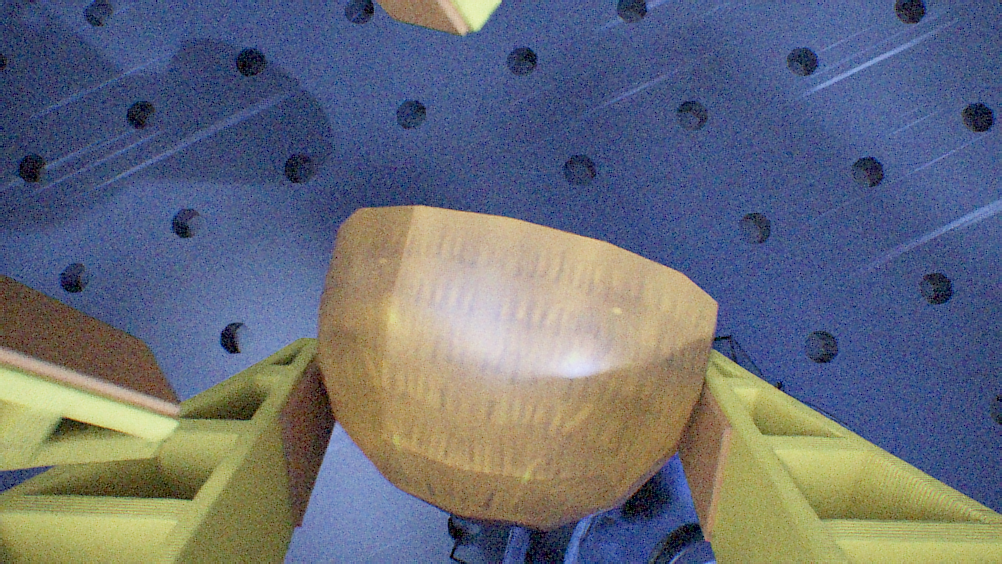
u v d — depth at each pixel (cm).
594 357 7.3
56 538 6.4
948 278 25.9
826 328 25.8
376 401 7.8
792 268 26.2
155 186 27.7
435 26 6.8
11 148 28.1
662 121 27.2
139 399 5.9
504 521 8.6
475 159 27.3
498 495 7.9
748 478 7.7
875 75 27.1
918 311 25.8
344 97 27.9
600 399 7.4
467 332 7.3
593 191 26.9
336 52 28.1
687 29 27.7
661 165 26.9
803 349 25.8
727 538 8.3
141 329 26.9
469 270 7.4
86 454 5.7
